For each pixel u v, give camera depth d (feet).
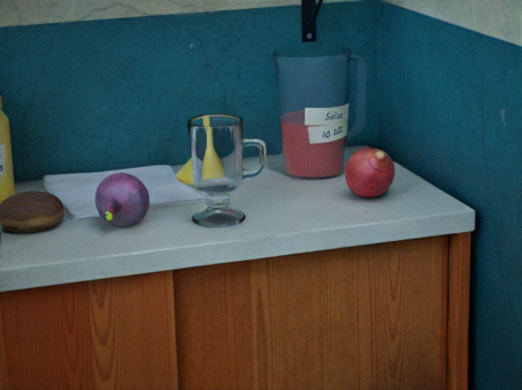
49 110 6.563
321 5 6.849
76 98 6.589
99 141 6.683
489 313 6.058
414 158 6.696
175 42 6.666
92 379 5.650
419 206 6.011
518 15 5.485
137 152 6.759
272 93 6.895
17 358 5.523
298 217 5.901
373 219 5.842
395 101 6.853
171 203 6.137
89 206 6.098
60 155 6.641
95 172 6.576
